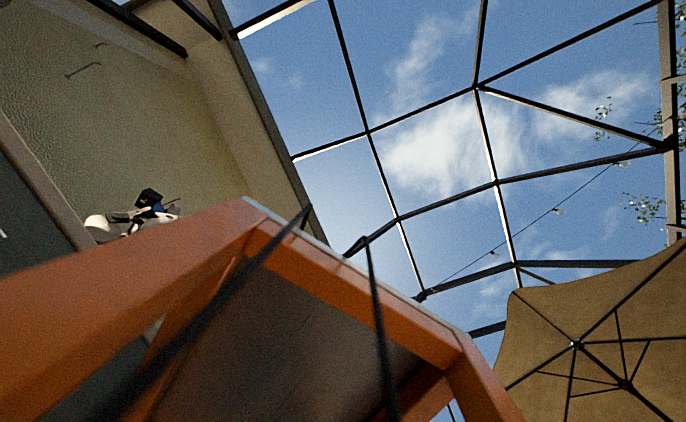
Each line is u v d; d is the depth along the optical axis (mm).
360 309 234
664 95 2162
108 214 577
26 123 868
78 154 996
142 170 1263
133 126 1310
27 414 73
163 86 1673
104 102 1195
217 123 2204
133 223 653
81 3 1276
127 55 1456
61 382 80
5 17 924
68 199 906
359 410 315
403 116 3046
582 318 2041
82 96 1100
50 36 1060
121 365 394
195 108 1958
